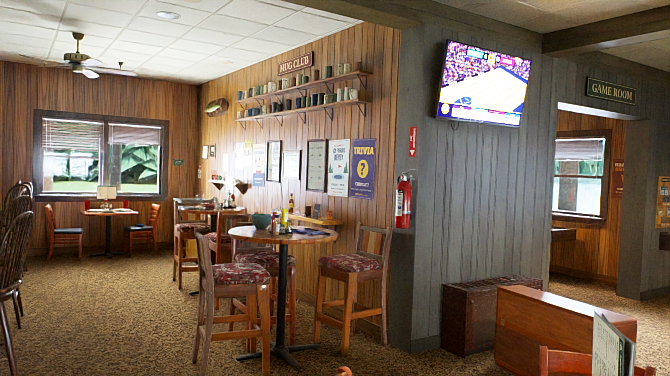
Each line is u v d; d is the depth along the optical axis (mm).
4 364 3769
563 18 4600
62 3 4728
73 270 7045
